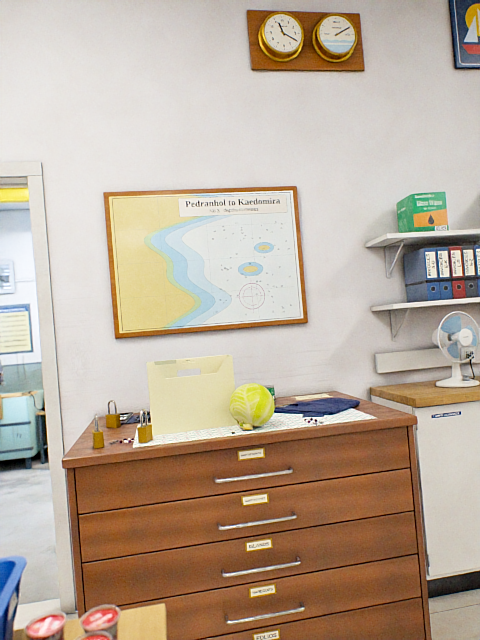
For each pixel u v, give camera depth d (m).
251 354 2.432
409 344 2.579
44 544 3.046
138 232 2.333
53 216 2.290
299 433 1.639
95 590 1.532
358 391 2.523
